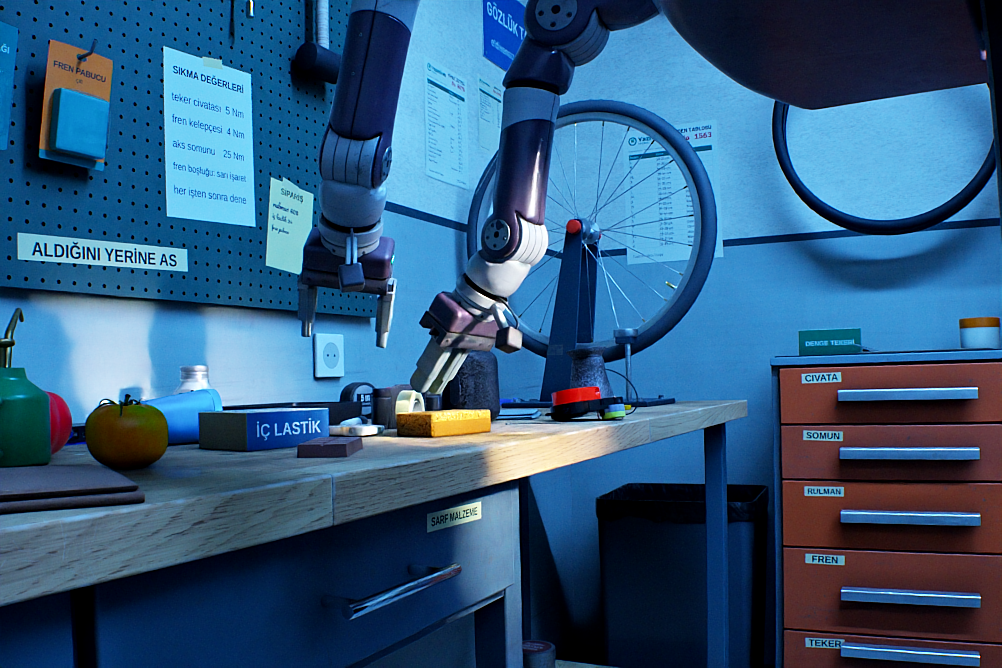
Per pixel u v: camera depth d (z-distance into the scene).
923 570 1.857
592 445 1.130
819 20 0.690
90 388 1.195
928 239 2.276
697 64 2.586
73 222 1.151
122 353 1.248
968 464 1.820
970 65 0.787
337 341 1.694
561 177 2.784
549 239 2.676
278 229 1.533
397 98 0.867
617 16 0.986
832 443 1.959
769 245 2.480
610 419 1.316
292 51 1.579
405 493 0.735
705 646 2.165
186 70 1.342
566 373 1.935
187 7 1.345
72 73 1.109
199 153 1.365
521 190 1.018
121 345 1.247
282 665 0.636
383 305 0.972
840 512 1.946
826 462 1.964
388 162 0.883
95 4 1.184
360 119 0.844
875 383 1.917
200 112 1.368
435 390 1.131
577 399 1.310
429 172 2.050
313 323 1.015
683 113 2.605
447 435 1.048
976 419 1.814
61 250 1.132
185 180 1.337
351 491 0.668
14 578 0.412
